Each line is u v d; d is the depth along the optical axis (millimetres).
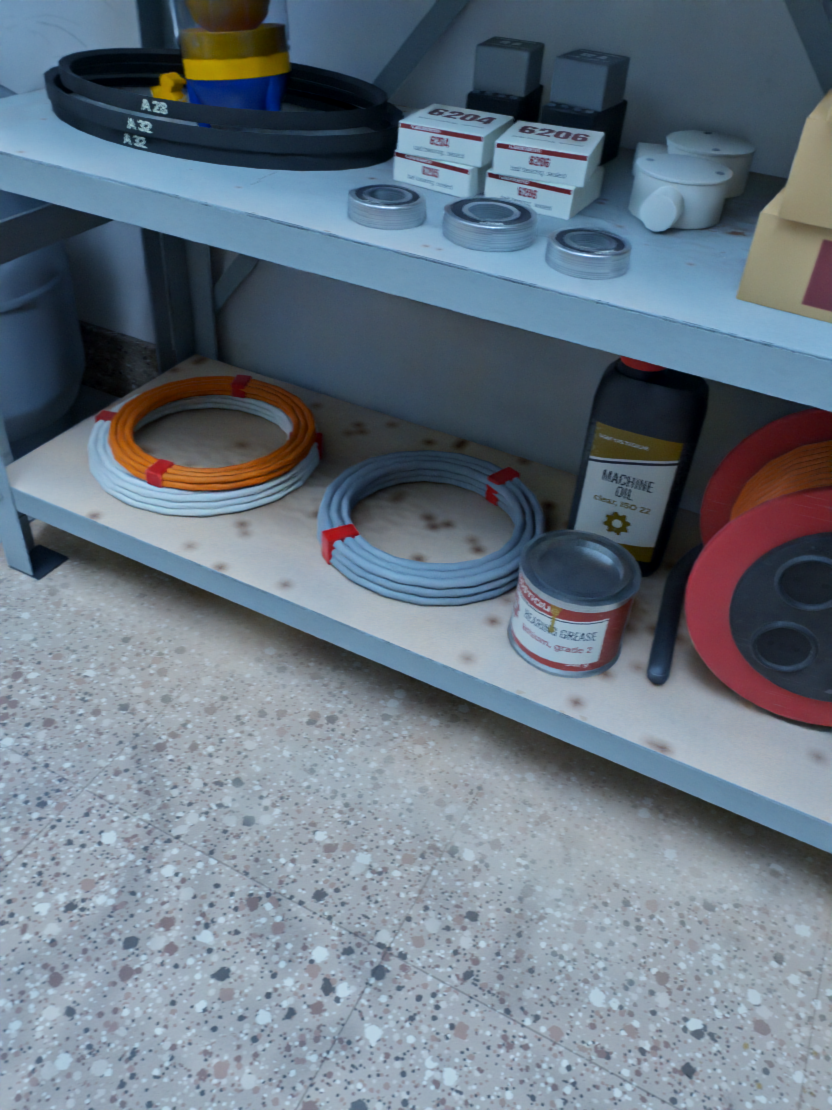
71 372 1123
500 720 881
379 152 715
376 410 1126
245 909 714
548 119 719
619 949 706
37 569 1008
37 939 685
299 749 840
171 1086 612
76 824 764
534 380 1000
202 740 841
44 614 959
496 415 1048
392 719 874
